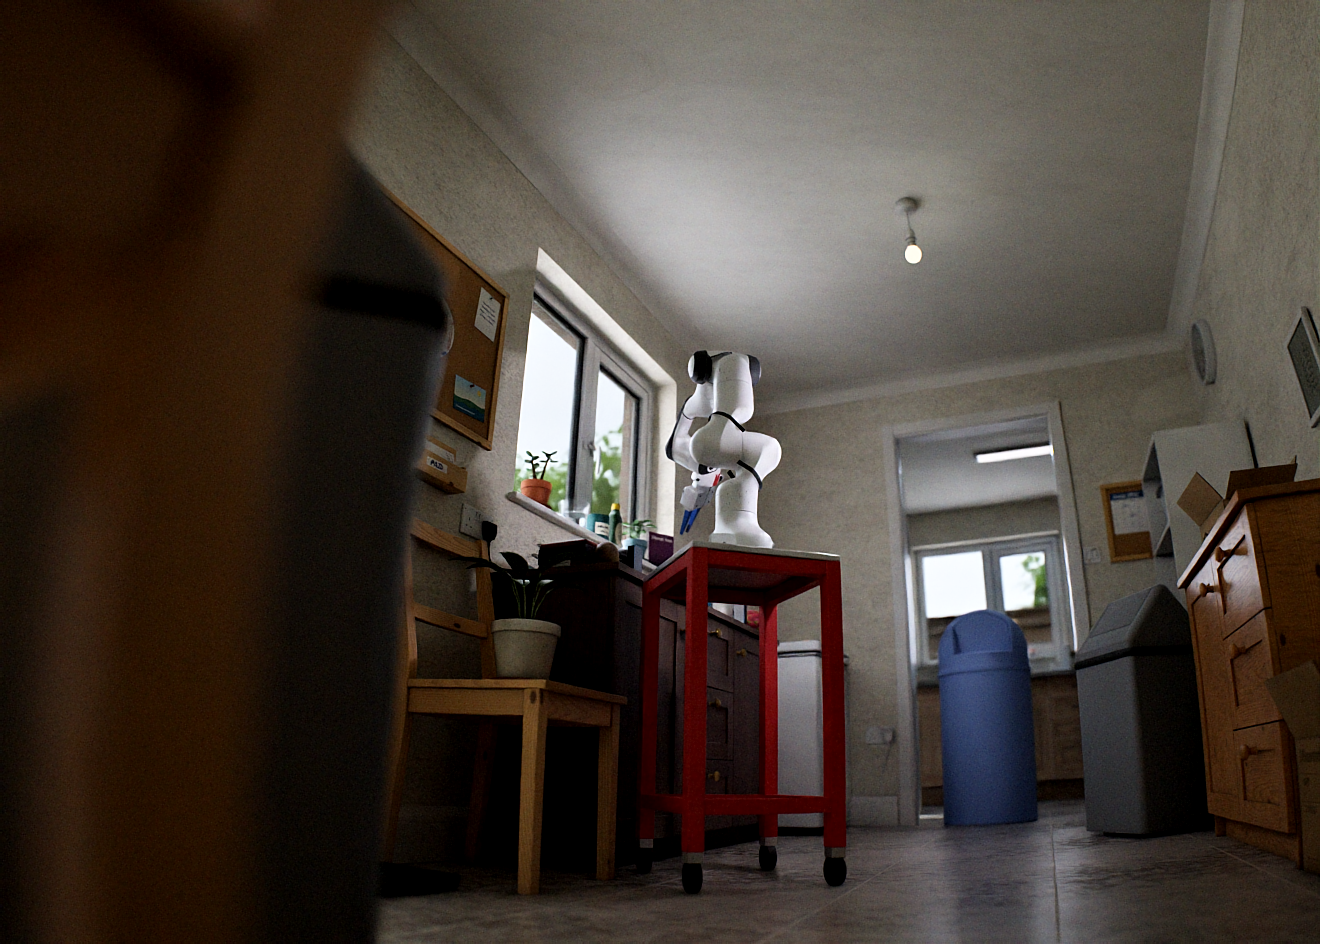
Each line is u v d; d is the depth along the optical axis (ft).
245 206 0.647
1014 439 17.105
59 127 0.504
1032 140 8.835
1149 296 11.668
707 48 7.920
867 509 14.195
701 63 8.118
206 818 0.537
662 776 7.623
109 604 0.500
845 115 8.735
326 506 1.858
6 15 0.453
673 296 12.427
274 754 1.635
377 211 2.162
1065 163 9.138
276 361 0.671
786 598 7.423
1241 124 7.400
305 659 1.728
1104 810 8.070
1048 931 3.549
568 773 6.824
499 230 8.862
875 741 12.737
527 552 8.577
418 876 5.253
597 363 11.423
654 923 4.228
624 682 7.220
